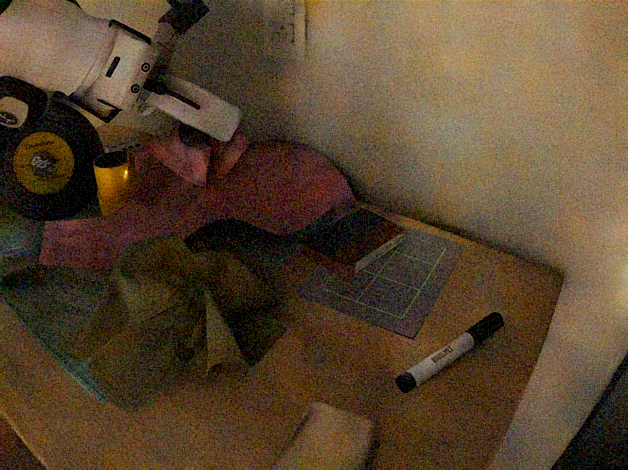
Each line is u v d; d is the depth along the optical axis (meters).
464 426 0.365
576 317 0.553
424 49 0.534
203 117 0.448
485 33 0.476
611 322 0.517
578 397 0.593
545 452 0.674
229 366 0.431
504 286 0.514
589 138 0.450
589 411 0.587
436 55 0.528
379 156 0.645
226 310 0.455
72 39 0.397
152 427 0.372
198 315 0.453
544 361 0.614
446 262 0.549
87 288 0.518
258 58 0.689
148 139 0.869
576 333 0.561
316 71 0.642
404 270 0.538
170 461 0.345
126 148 0.787
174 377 0.412
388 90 0.591
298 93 0.677
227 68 0.734
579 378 0.582
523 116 0.495
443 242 0.582
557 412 0.630
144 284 0.451
